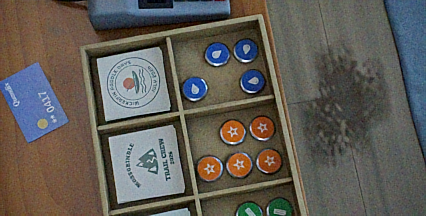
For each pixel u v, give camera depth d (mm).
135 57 850
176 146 820
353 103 1887
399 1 1964
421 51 1924
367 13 1957
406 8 1958
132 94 838
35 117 846
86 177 827
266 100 824
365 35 1940
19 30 877
